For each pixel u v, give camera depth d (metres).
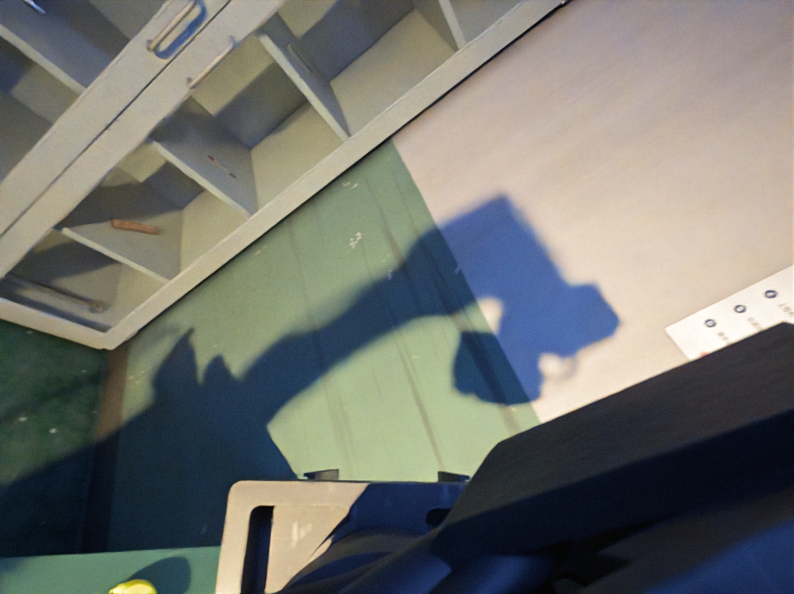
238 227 1.130
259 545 0.135
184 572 0.461
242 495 0.128
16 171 0.864
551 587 0.051
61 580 0.368
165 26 0.746
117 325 1.286
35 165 0.863
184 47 0.785
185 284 1.229
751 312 0.529
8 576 0.340
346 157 1.053
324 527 0.137
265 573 0.132
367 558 0.077
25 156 0.849
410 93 0.971
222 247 1.162
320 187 1.100
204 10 0.744
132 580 0.407
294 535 0.136
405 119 1.017
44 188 0.904
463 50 0.931
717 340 0.536
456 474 0.167
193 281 1.229
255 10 0.765
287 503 0.127
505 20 0.903
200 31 0.772
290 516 0.138
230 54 0.811
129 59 0.768
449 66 0.947
